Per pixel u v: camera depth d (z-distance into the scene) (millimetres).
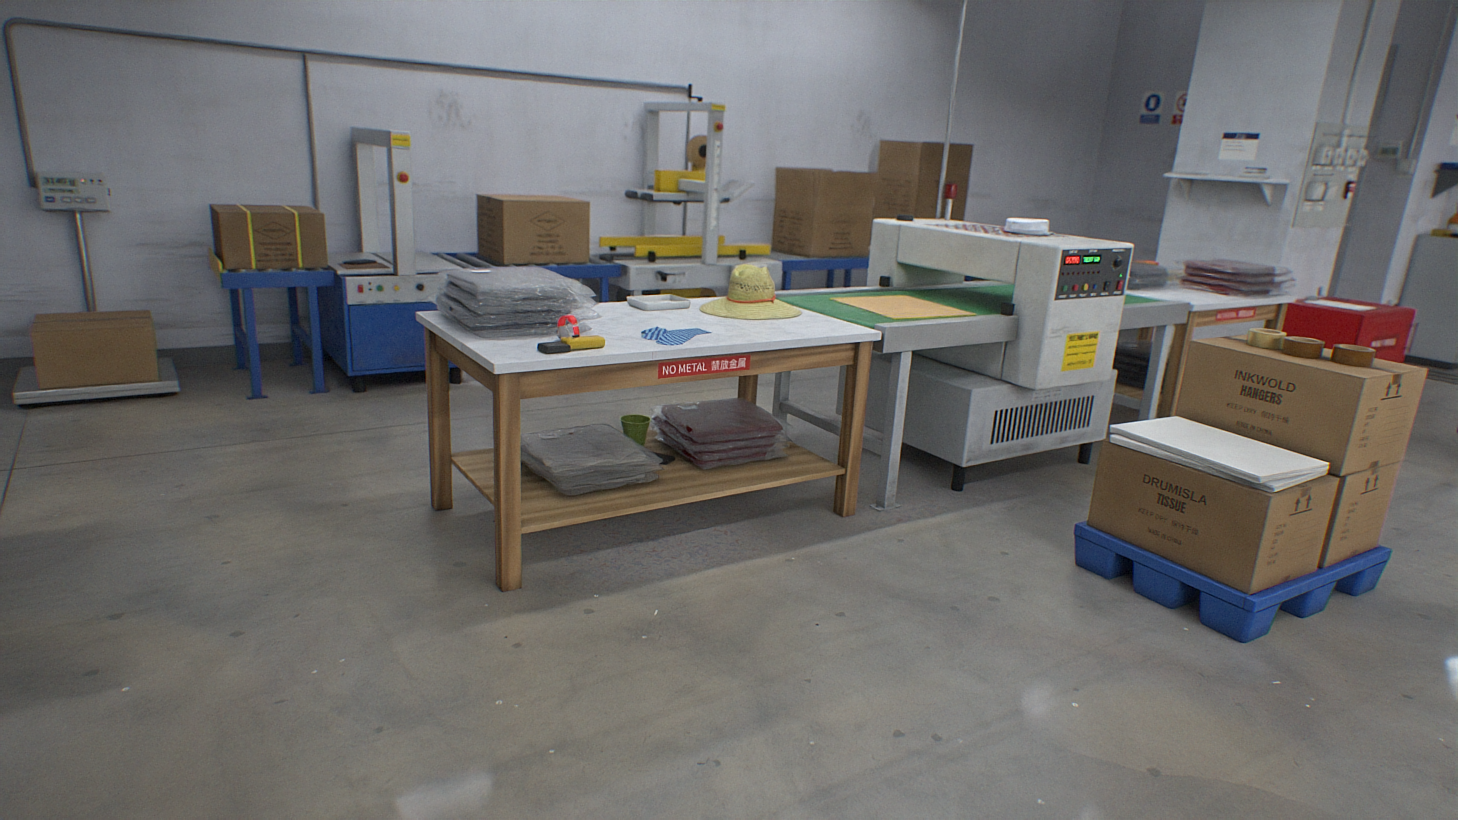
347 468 3604
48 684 2182
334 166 5032
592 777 1957
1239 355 2985
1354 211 6732
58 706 2105
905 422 3885
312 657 2337
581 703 2206
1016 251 3582
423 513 3227
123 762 1937
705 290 5969
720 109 5246
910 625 2654
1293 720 2315
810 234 6076
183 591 2624
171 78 4549
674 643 2488
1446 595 3062
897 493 3667
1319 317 5059
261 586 2673
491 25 5278
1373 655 2652
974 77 7357
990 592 2883
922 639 2582
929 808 1924
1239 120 5340
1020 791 1993
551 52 5500
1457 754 2226
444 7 5121
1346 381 2725
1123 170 8210
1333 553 2865
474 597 2673
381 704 2164
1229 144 5398
